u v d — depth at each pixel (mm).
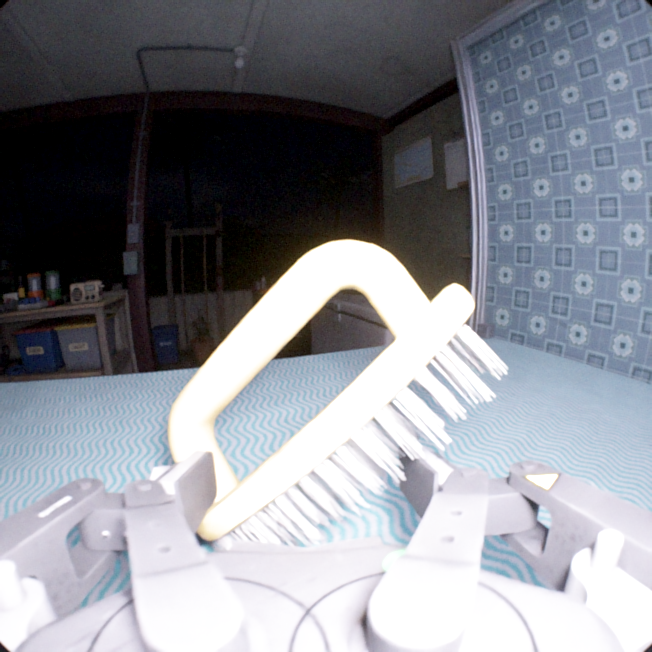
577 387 380
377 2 773
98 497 54
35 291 1180
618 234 382
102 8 562
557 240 526
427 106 1641
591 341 469
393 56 1185
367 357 596
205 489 92
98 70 934
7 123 913
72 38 646
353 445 102
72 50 714
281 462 84
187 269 8054
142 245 1554
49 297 1222
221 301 3391
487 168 673
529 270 614
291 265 9505
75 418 289
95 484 57
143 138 1387
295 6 808
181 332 3325
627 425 242
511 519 59
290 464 83
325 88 1591
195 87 1401
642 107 257
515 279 658
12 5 364
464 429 311
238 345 106
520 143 553
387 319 102
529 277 616
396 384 82
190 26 836
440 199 1578
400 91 1573
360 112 1928
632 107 274
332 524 187
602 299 438
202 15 782
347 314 1539
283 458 84
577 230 472
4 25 416
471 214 723
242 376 111
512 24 424
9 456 180
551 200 518
